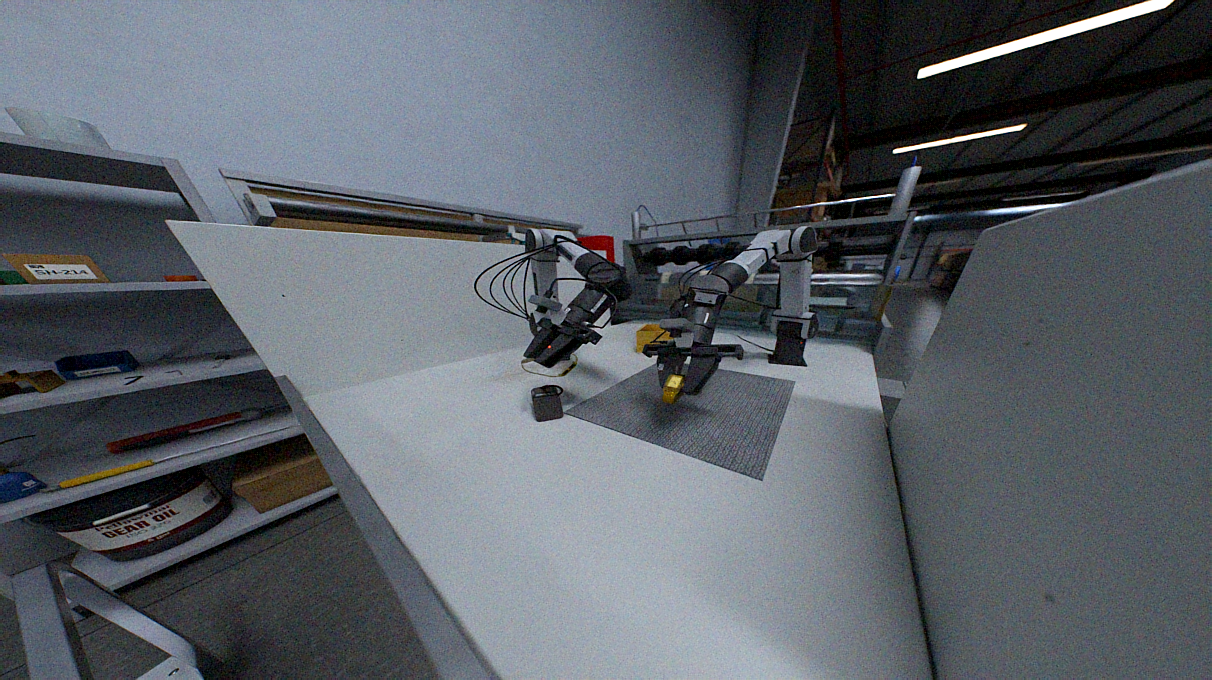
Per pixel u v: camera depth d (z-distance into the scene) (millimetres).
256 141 1195
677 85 3235
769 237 519
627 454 386
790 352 721
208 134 1108
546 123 2151
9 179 874
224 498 1179
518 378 673
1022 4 4636
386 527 216
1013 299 217
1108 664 96
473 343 839
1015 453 166
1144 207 135
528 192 2174
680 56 3153
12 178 877
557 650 187
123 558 975
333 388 621
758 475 338
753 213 1325
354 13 1314
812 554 247
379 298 645
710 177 4385
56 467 947
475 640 192
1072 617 111
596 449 398
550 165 2261
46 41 868
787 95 4504
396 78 1471
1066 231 182
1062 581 119
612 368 734
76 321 1002
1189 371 99
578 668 178
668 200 3656
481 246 790
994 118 8330
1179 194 121
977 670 146
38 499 809
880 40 5826
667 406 515
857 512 288
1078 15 5319
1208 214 108
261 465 1224
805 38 4097
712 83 3786
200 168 1112
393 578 180
